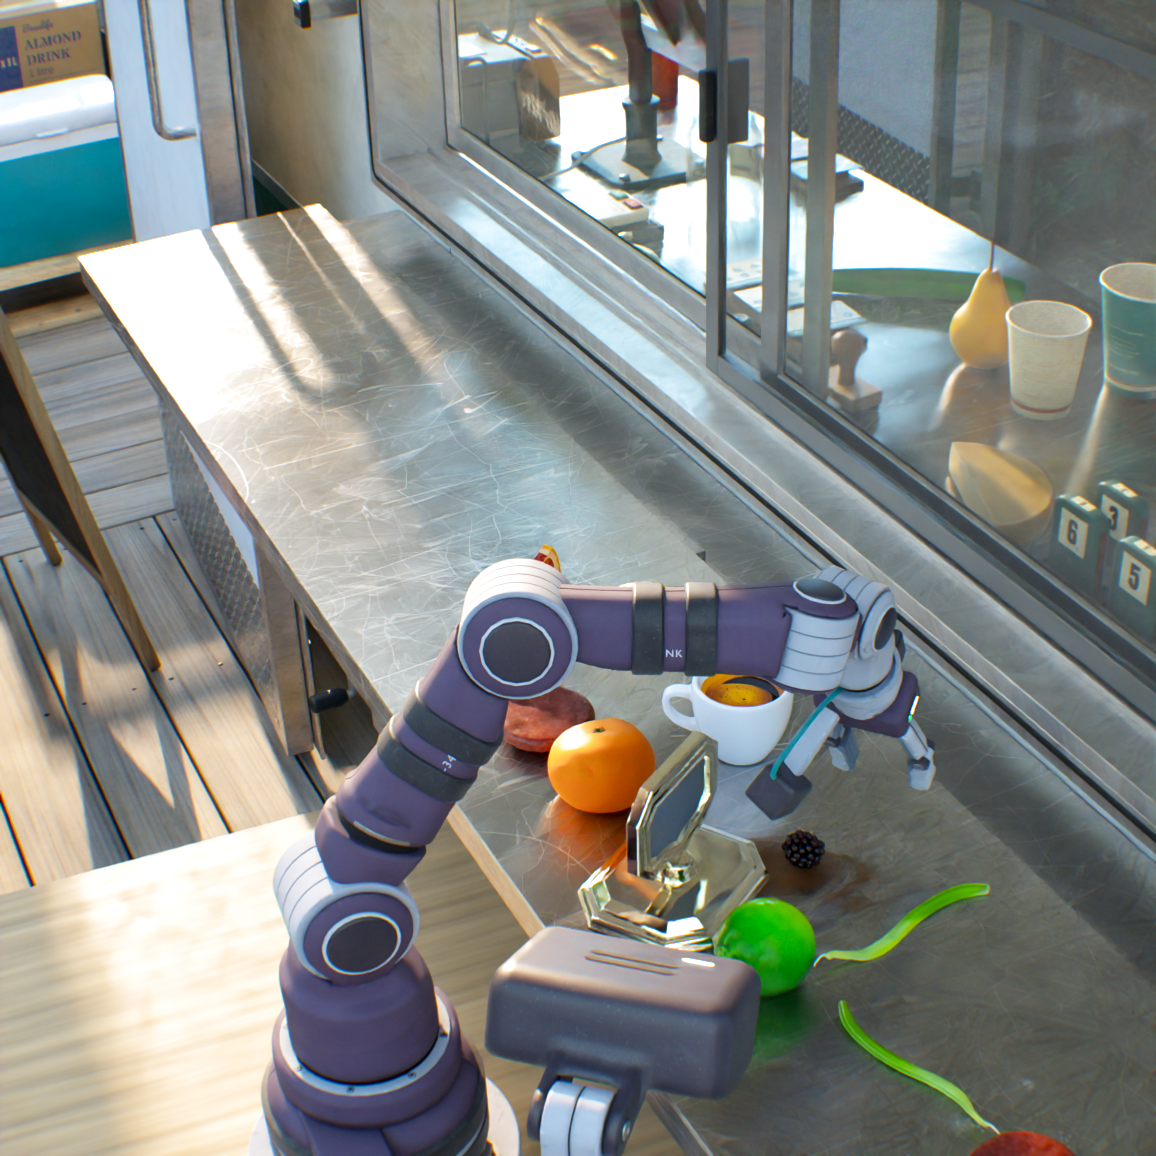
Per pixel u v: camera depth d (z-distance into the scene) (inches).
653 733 49.80
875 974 41.88
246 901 53.95
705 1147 37.77
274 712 109.06
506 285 71.23
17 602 125.00
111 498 136.61
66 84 162.83
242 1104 47.23
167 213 104.74
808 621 35.89
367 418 65.49
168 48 92.45
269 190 104.70
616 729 46.95
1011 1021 40.42
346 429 64.85
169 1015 50.00
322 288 75.27
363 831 37.59
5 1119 46.68
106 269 77.95
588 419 67.22
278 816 105.29
